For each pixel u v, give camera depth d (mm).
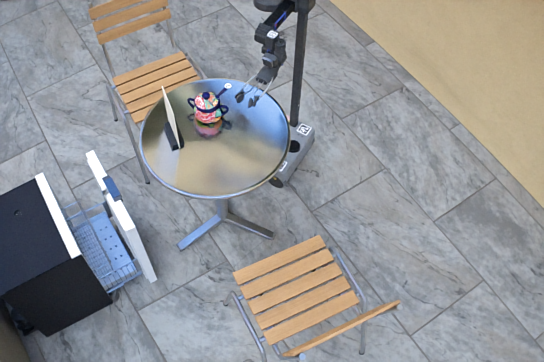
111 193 2225
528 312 2512
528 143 2723
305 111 3186
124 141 3073
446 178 2938
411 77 3340
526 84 2547
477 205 2845
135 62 3407
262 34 2081
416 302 2558
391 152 3031
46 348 2427
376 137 3087
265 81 2080
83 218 2547
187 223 2794
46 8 3723
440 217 2812
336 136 3089
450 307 2540
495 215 2811
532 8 2285
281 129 2196
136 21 2650
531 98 2560
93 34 3557
